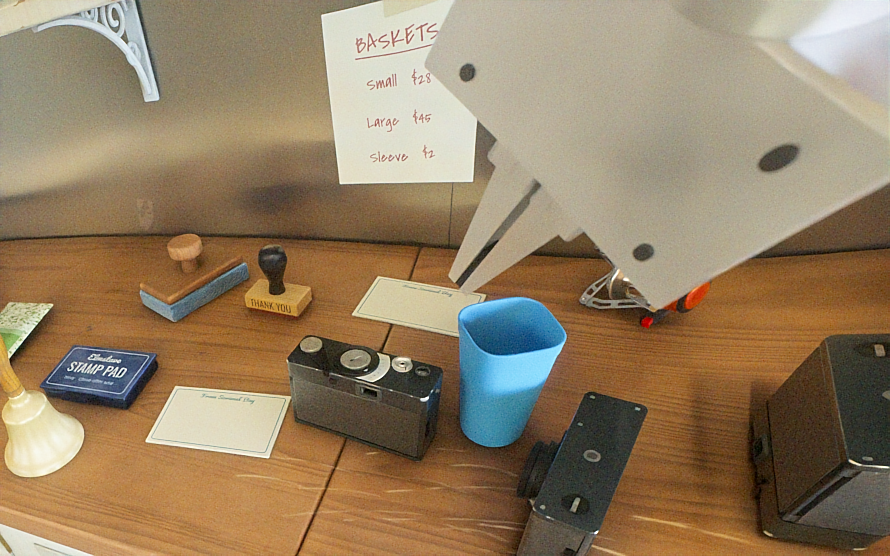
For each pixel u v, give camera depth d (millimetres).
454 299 549
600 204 179
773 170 140
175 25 566
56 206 853
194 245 628
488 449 436
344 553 422
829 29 128
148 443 552
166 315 660
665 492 368
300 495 465
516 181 210
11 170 836
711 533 342
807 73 130
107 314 711
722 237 156
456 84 198
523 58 173
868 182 132
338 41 504
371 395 432
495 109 191
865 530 300
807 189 139
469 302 540
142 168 732
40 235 917
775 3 125
